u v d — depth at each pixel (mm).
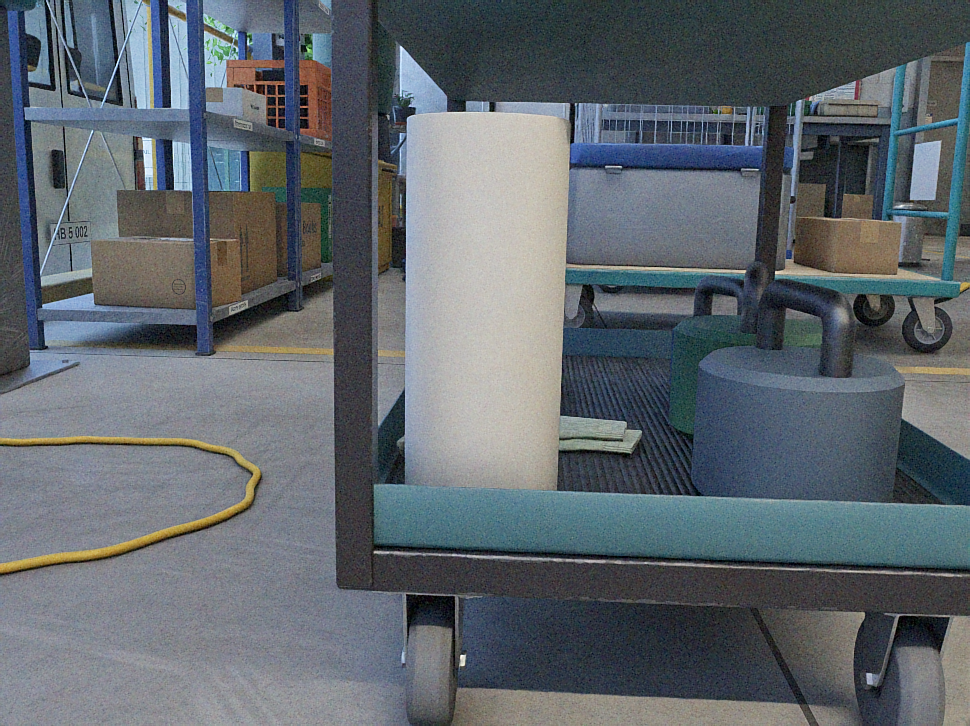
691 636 807
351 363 560
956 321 2978
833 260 2377
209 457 1310
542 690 714
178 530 1011
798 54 754
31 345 2116
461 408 610
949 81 10252
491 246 588
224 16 3209
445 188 589
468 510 579
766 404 621
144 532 1021
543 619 834
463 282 594
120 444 1364
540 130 585
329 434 1447
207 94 2468
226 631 798
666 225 2412
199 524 1029
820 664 762
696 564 576
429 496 579
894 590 570
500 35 699
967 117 2199
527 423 619
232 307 2252
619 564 578
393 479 712
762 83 954
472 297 595
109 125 2179
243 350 2168
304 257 3152
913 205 5376
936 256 6519
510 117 575
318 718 669
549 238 606
